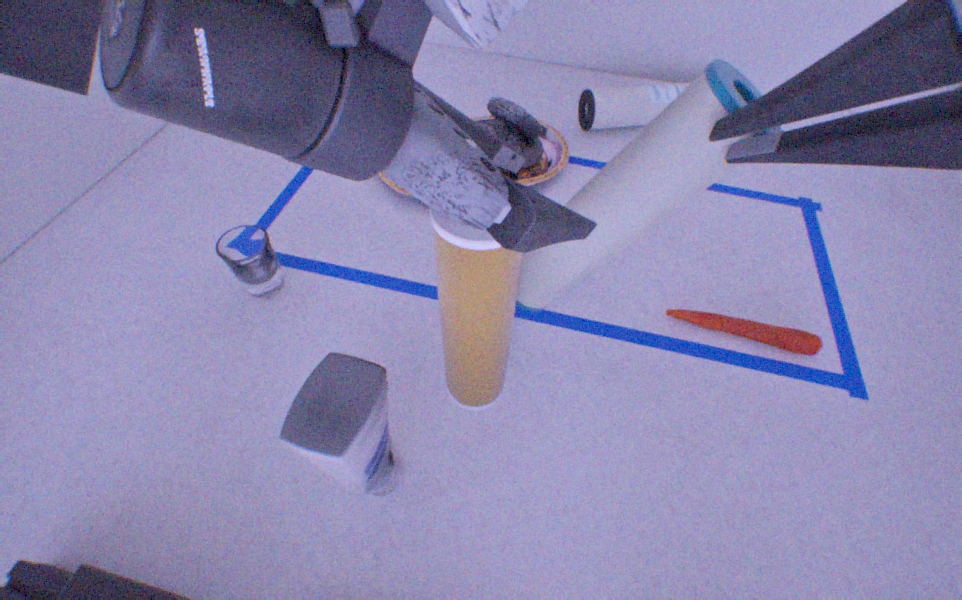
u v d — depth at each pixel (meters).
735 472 0.436
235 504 0.404
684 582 0.380
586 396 0.478
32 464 0.417
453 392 0.452
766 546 0.399
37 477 0.411
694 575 0.384
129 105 0.129
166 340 0.499
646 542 0.397
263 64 0.133
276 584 0.369
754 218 0.652
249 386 0.471
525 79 0.860
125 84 0.123
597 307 0.547
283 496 0.409
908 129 0.200
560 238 0.242
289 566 0.377
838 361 0.514
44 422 0.441
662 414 0.469
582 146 0.740
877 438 0.462
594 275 0.577
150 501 0.402
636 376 0.494
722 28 0.784
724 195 0.679
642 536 0.400
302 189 0.653
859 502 0.424
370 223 0.618
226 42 0.124
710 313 0.524
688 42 0.814
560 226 0.220
